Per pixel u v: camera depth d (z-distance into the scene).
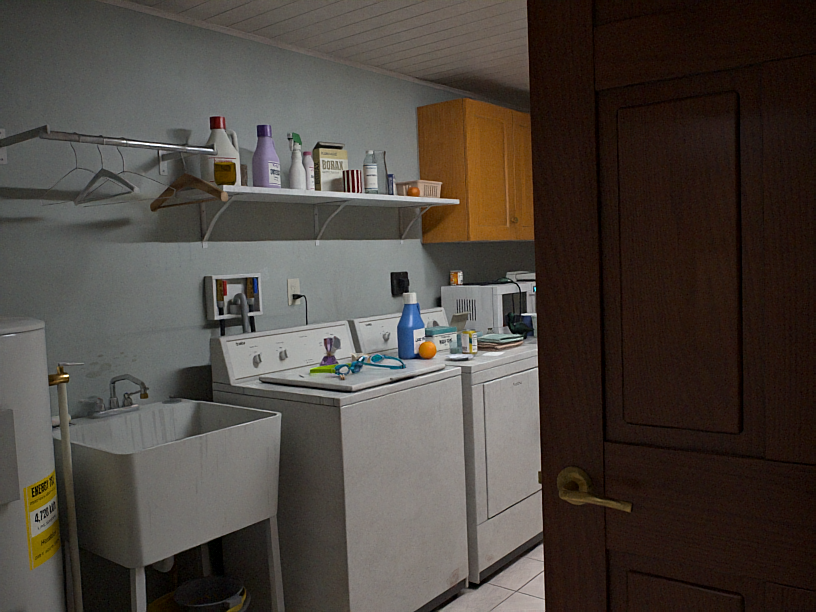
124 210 2.578
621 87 1.133
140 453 1.971
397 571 2.552
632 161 1.125
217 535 2.196
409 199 3.375
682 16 1.063
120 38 2.559
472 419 2.887
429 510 2.696
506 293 3.787
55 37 2.380
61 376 1.980
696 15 1.052
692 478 1.106
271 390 2.521
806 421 1.010
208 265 2.858
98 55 2.496
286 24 2.891
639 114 1.113
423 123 3.844
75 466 2.105
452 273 3.913
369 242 3.598
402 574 2.574
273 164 2.832
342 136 3.441
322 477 2.395
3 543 1.740
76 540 2.019
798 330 1.007
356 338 3.241
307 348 2.986
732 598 1.088
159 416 2.541
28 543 1.800
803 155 0.987
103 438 2.378
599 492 1.195
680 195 1.087
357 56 3.393
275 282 3.127
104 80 2.514
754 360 1.053
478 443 2.914
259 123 3.051
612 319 1.171
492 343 3.281
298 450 2.457
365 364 2.745
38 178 2.342
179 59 2.747
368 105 3.583
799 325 1.006
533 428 3.257
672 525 1.130
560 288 1.207
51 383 1.959
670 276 1.105
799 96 0.984
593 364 1.184
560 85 1.180
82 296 2.461
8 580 1.749
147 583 2.660
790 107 0.991
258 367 2.772
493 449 2.995
